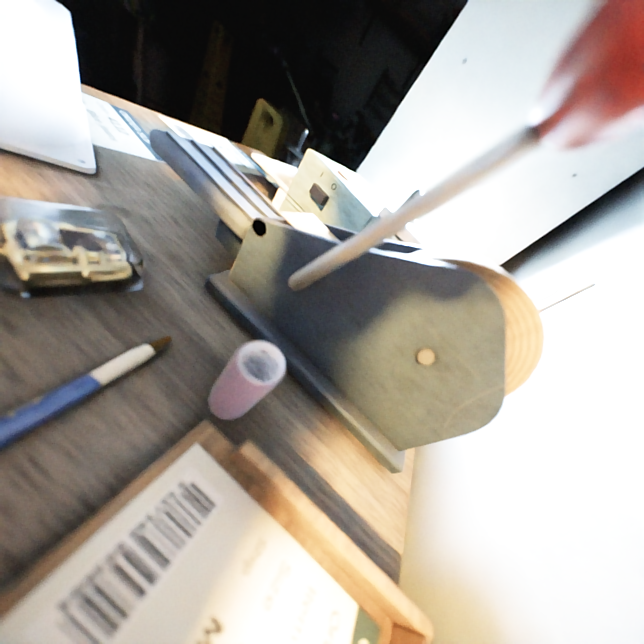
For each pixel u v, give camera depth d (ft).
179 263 0.621
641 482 0.386
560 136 0.175
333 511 0.483
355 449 0.612
